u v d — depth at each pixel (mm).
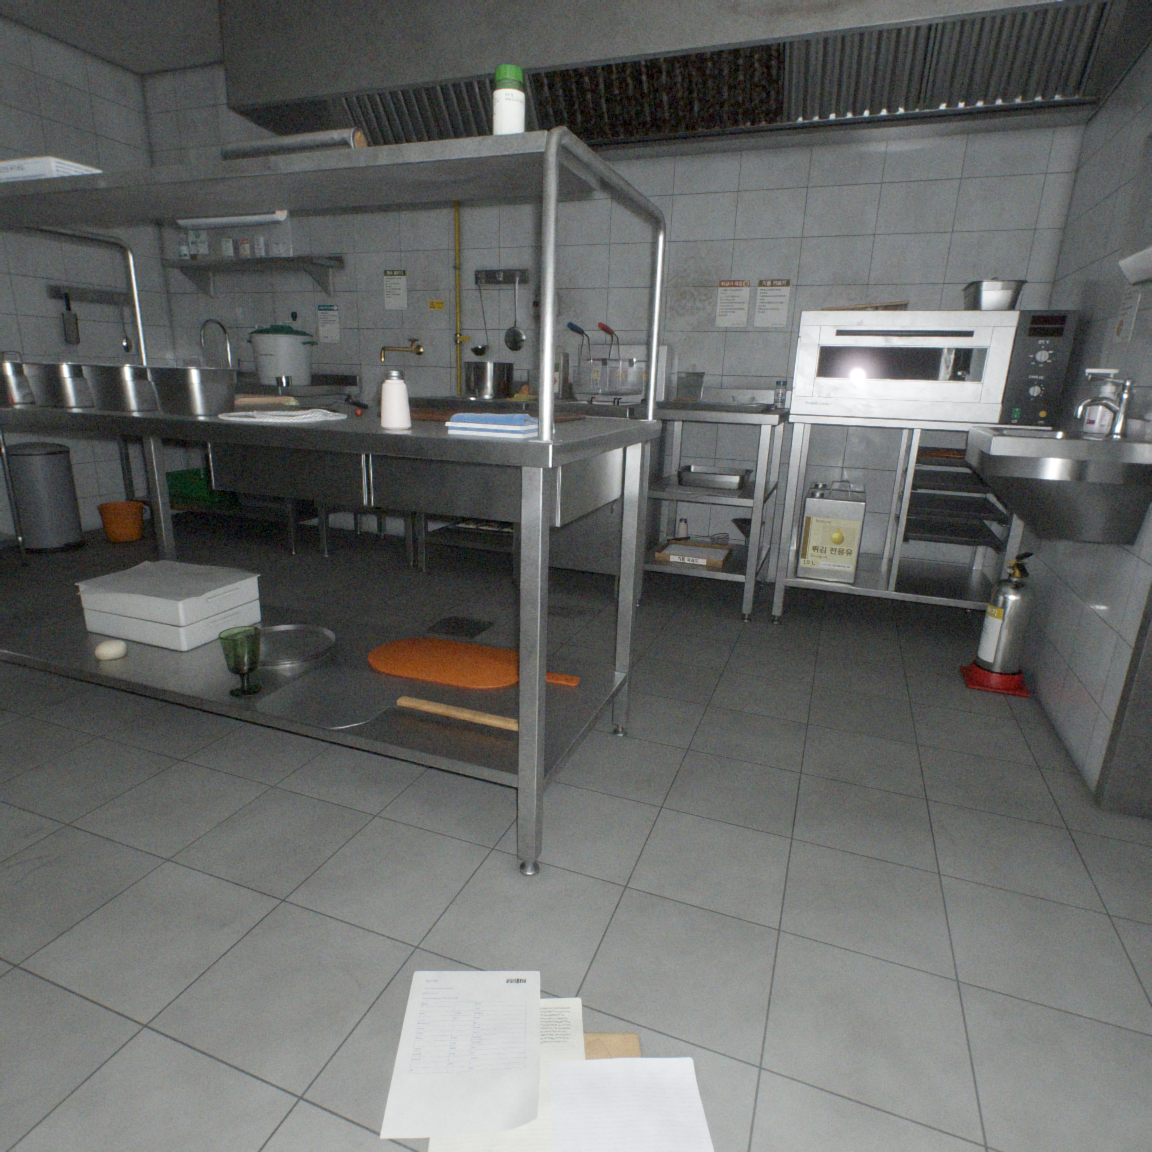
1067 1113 1022
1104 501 1755
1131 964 1290
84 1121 973
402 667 1953
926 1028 1150
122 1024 1116
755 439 3485
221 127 4119
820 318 2660
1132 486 1716
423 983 1205
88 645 2063
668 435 3634
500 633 2818
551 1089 1025
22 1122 969
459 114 3369
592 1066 1060
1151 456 1686
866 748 2020
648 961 1265
